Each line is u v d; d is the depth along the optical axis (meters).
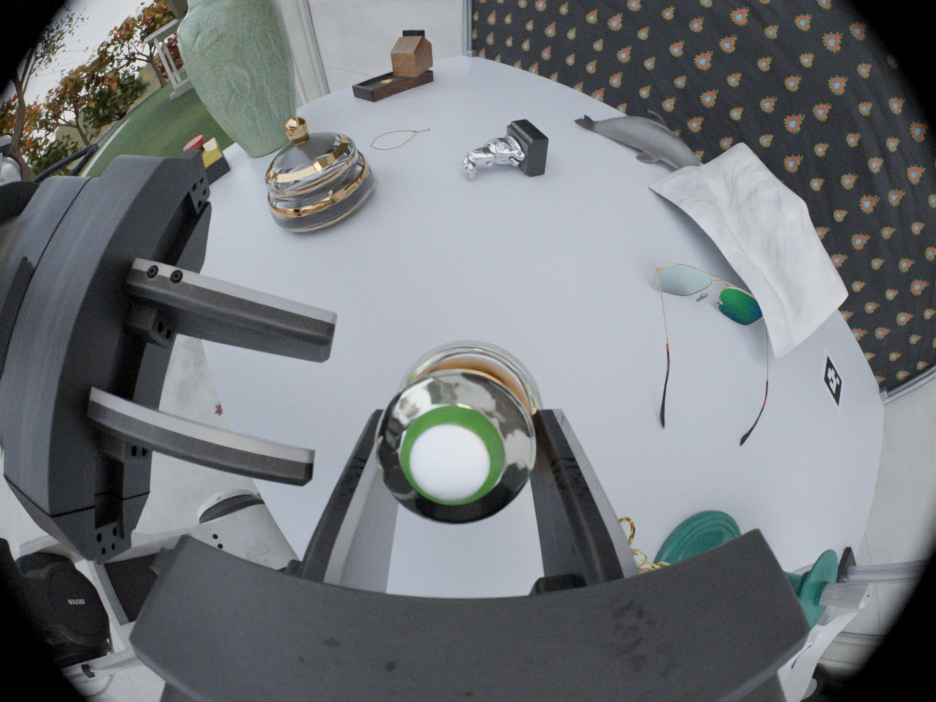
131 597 0.118
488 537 0.173
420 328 0.237
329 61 1.307
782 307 0.198
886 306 0.143
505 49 0.494
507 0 0.377
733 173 0.246
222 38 0.167
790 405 0.195
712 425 0.196
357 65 1.151
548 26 0.381
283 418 0.207
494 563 0.165
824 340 0.225
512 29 0.437
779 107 0.182
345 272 0.262
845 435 0.166
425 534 0.175
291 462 0.058
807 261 0.170
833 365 0.208
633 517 0.173
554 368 0.222
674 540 0.155
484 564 0.165
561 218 0.287
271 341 0.071
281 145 0.374
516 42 0.461
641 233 0.282
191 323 0.063
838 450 0.161
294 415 0.208
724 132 0.294
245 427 0.203
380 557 0.059
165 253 0.069
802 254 0.174
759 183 0.213
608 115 0.414
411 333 0.235
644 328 0.235
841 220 0.184
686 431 0.196
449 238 0.275
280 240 0.284
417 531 0.175
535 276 0.256
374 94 0.415
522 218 0.287
